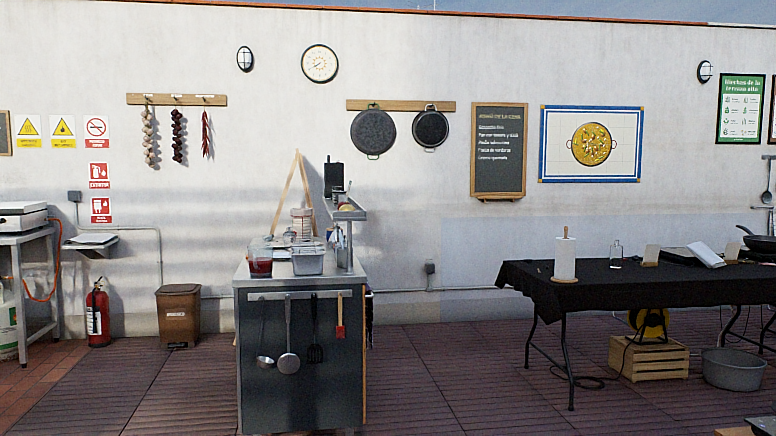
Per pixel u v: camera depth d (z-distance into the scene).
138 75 4.448
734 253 3.830
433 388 3.658
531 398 3.514
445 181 4.940
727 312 5.415
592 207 5.188
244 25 4.531
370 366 4.029
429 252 4.989
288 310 2.669
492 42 4.868
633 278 3.391
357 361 2.787
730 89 5.269
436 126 4.802
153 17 4.418
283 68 4.616
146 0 4.371
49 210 4.455
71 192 4.418
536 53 4.941
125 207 4.543
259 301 2.677
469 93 4.887
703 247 3.757
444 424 3.176
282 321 2.706
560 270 3.273
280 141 4.678
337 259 2.928
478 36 4.843
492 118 4.931
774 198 5.482
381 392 3.595
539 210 5.109
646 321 3.807
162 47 4.453
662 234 5.334
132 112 4.472
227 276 4.733
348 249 2.773
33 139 4.376
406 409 3.365
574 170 5.108
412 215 4.927
